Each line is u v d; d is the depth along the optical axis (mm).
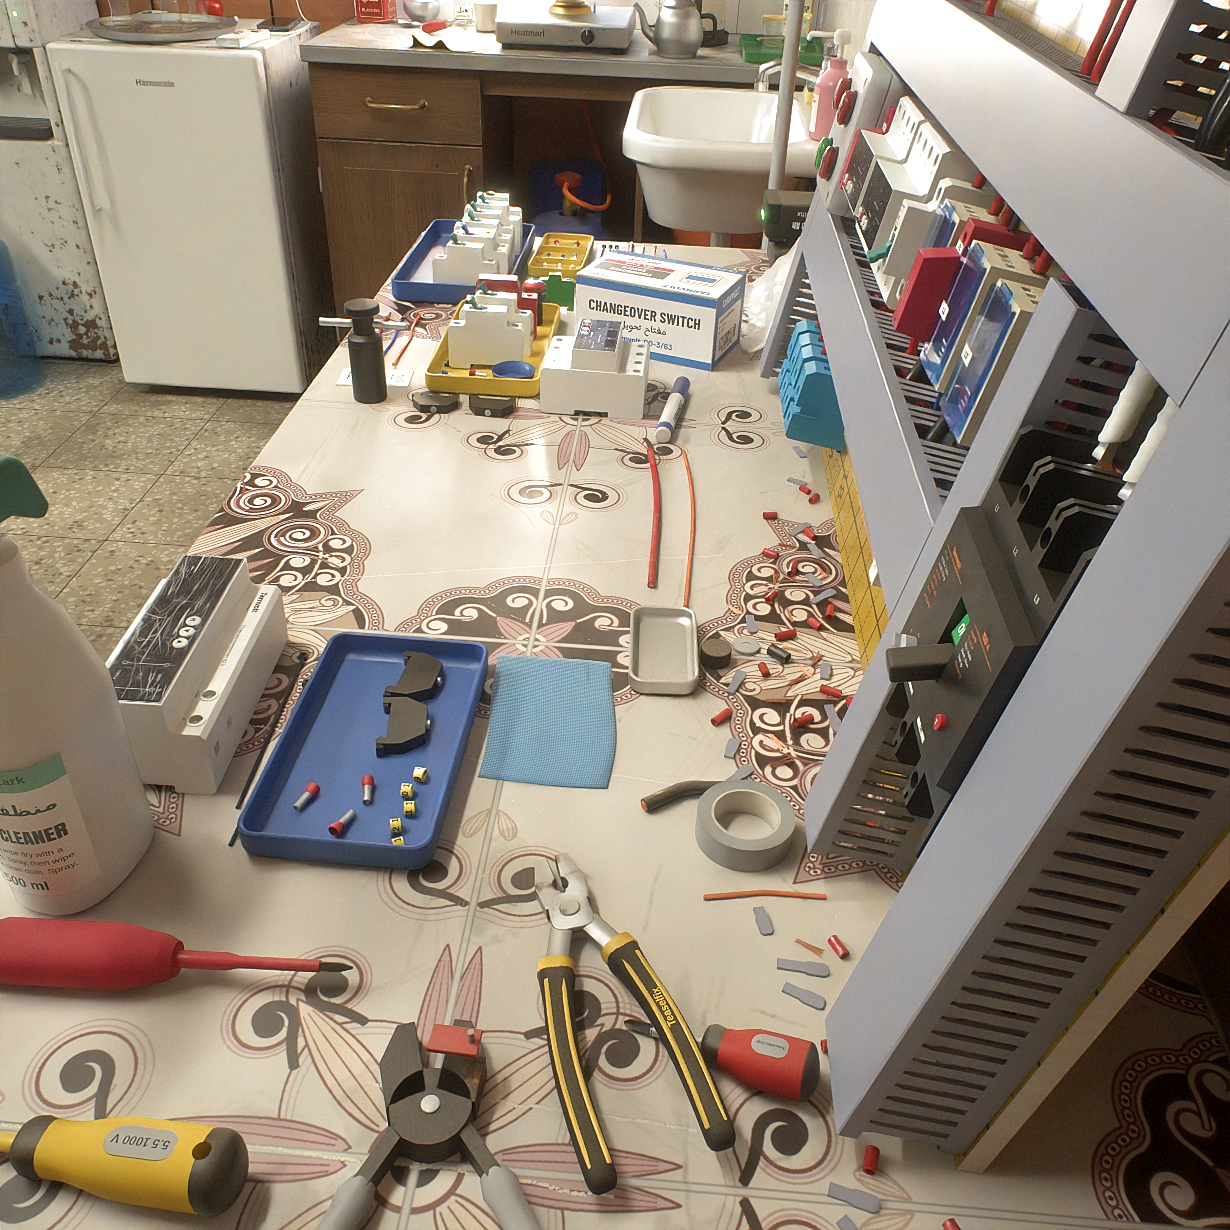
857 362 777
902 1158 507
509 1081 532
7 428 2753
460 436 1102
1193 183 371
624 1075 537
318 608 850
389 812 670
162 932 568
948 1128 486
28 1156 474
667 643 821
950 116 684
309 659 798
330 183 2632
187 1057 537
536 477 1036
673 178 1923
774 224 1507
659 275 1265
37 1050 538
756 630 842
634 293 1245
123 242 2678
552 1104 523
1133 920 401
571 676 790
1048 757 380
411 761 708
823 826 617
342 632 789
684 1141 511
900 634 514
